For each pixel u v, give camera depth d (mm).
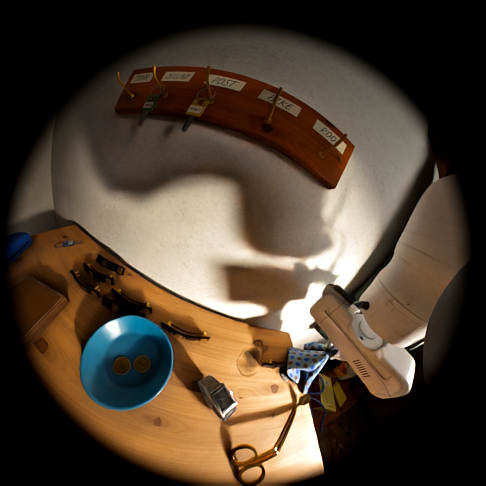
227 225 165
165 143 109
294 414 70
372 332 74
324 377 316
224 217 160
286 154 109
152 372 79
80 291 87
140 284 186
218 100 70
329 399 202
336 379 338
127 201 148
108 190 135
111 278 136
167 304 189
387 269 63
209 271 202
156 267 208
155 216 162
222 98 68
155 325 123
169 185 140
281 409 82
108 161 107
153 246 187
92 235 183
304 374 142
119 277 163
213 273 203
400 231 129
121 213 158
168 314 173
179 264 200
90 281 111
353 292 218
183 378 94
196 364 121
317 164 102
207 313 221
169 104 67
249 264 191
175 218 163
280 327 279
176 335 142
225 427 51
